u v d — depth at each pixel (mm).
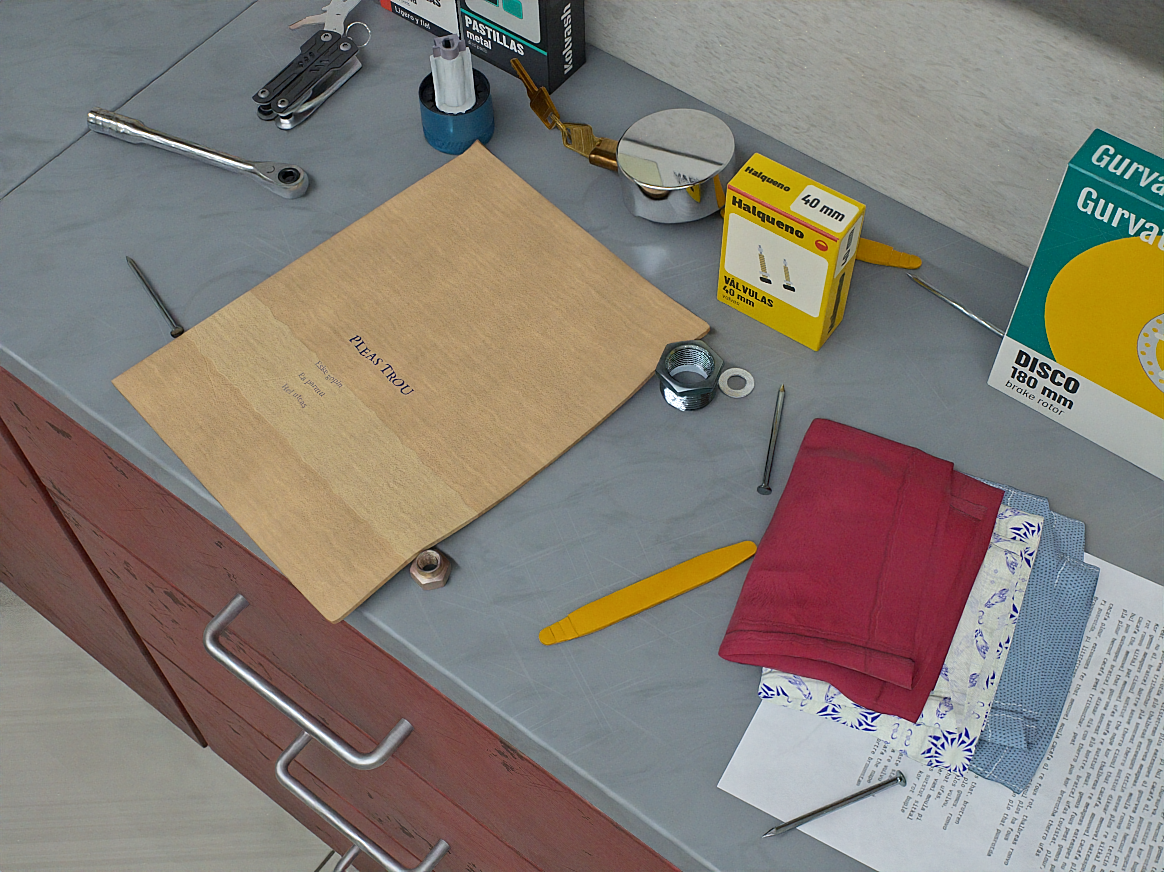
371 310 872
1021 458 808
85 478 980
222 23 1021
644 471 809
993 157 843
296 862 1603
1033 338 784
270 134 960
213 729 1431
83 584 1305
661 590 765
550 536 788
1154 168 682
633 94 972
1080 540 775
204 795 1647
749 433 821
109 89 987
